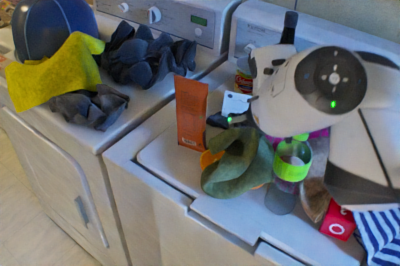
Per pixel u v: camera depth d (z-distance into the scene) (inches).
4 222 65.06
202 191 27.58
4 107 44.32
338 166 14.29
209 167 27.69
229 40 46.02
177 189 29.74
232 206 26.46
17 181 73.71
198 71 42.66
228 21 43.66
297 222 25.26
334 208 23.40
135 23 52.09
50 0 40.44
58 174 42.84
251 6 40.93
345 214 22.97
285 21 30.00
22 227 64.47
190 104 26.91
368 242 21.78
